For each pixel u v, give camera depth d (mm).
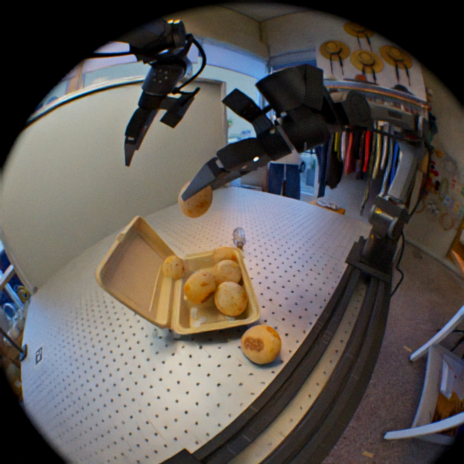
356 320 298
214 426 168
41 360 137
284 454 110
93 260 511
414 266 1540
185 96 174
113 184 587
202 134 819
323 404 161
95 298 353
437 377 363
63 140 219
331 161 1153
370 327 246
